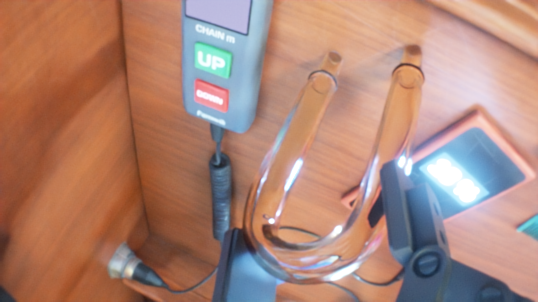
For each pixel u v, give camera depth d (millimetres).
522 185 274
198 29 250
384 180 138
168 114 366
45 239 312
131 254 500
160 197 489
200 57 261
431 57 234
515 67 214
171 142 396
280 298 574
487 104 240
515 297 94
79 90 289
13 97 216
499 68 220
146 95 358
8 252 259
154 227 564
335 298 517
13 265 270
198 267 579
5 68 199
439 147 268
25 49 210
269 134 336
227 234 175
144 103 368
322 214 390
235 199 427
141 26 300
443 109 257
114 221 451
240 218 452
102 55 300
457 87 241
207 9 235
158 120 378
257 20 233
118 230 472
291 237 442
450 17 211
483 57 219
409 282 110
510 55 211
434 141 270
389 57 245
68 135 297
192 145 387
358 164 323
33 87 233
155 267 564
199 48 256
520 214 294
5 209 243
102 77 314
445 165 277
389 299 469
